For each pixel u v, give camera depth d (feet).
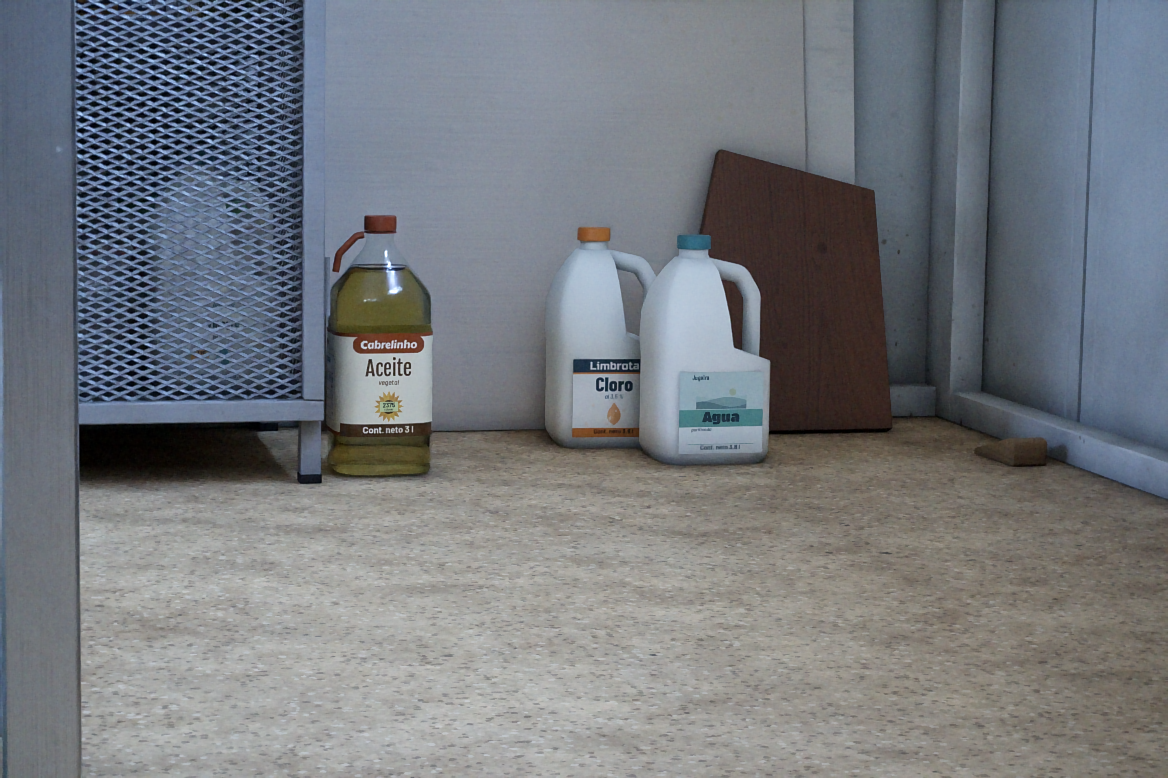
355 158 11.568
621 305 11.152
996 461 11.006
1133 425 10.689
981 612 7.863
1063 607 7.958
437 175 11.655
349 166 11.561
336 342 10.257
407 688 6.772
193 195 9.833
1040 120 11.579
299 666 7.003
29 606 4.057
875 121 12.351
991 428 11.767
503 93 11.733
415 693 6.719
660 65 11.910
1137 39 10.605
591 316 11.127
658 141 11.902
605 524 9.302
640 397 11.045
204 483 10.079
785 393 11.764
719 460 10.781
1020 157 11.806
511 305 11.726
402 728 6.358
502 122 11.730
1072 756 6.195
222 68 11.375
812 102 12.123
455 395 11.659
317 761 6.041
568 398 11.159
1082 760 6.160
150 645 7.229
